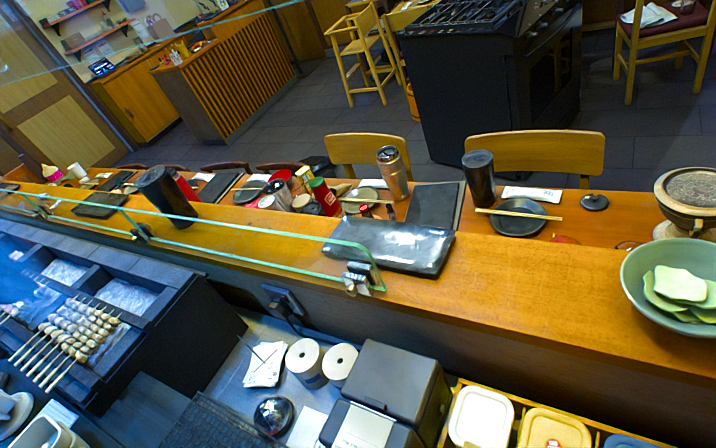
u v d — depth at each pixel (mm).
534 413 588
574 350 543
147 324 785
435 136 2552
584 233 1043
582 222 1071
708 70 2491
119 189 2381
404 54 2266
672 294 507
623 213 1048
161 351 836
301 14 5046
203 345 923
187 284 880
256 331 1019
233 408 876
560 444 552
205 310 920
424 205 1311
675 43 2829
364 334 861
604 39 3206
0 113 4074
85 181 2645
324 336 935
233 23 4148
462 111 2251
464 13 2117
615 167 2161
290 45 4949
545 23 1837
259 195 1763
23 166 2905
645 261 550
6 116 4116
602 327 539
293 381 875
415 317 692
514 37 1740
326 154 3368
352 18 3576
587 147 1227
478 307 624
